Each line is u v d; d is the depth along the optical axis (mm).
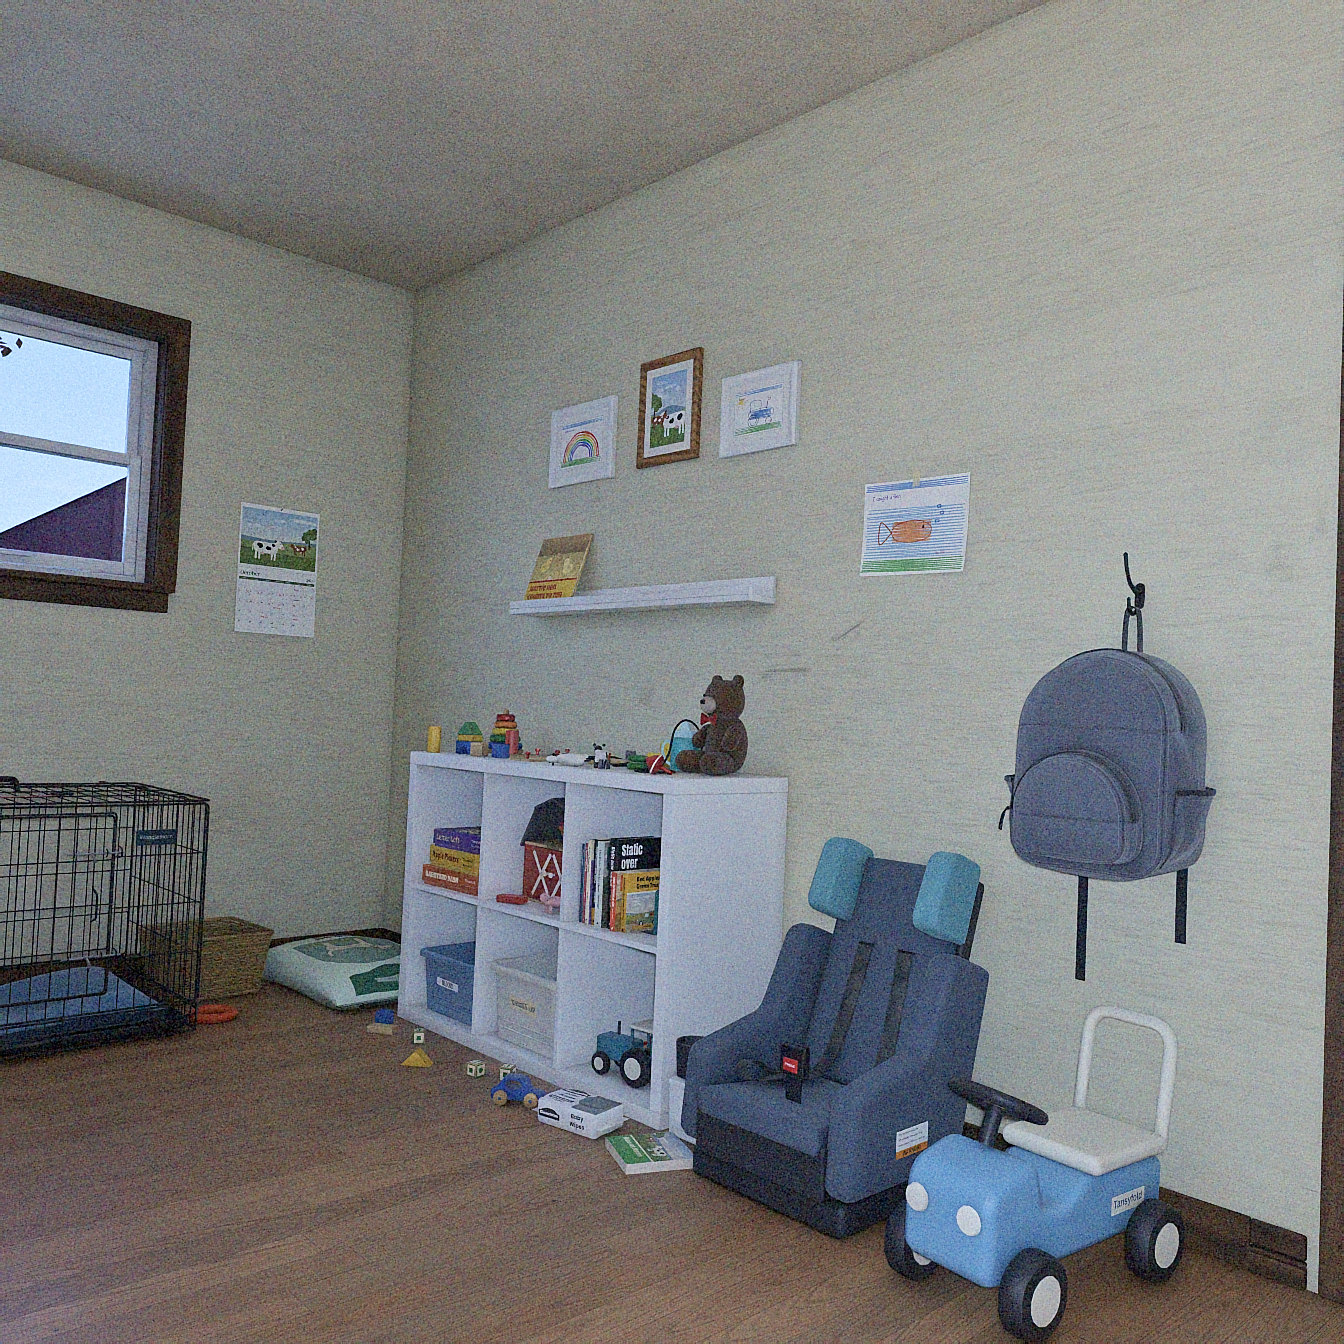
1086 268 2295
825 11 2455
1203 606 2092
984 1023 2370
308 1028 3162
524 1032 2938
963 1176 1766
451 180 3325
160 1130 2380
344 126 3039
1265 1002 1979
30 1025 2788
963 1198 1743
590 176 3261
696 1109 2256
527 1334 1666
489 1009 3074
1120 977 2167
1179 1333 1750
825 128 2820
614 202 3410
